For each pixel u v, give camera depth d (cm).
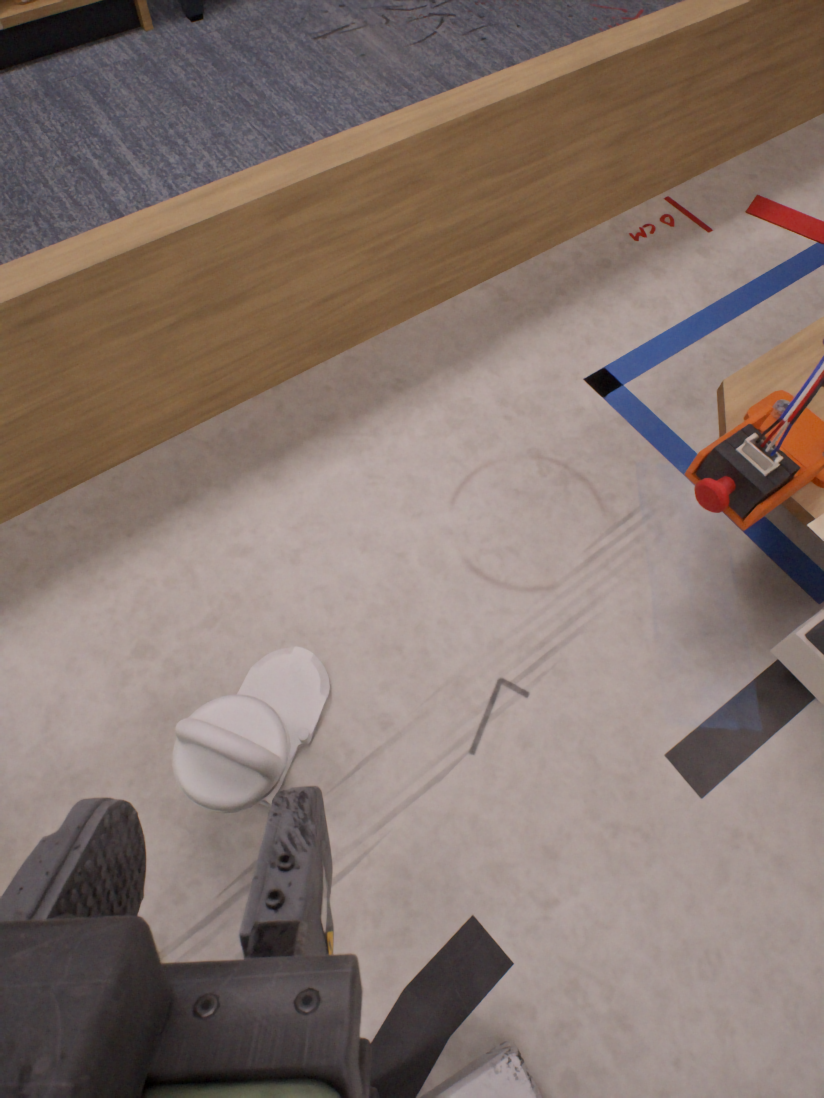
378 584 28.1
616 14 151.3
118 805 18.3
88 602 27.4
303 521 29.4
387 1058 20.7
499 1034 21.1
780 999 21.7
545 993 21.6
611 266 37.3
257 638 26.9
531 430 32.0
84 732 25.0
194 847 23.3
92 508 29.4
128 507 29.5
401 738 25.2
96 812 17.5
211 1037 11.4
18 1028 9.6
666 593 28.3
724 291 36.7
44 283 22.4
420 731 25.4
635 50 30.4
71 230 113.6
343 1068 10.9
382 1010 21.3
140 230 23.7
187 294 26.0
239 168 122.3
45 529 28.9
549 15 150.2
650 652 27.1
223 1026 11.6
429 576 28.3
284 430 31.6
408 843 23.6
